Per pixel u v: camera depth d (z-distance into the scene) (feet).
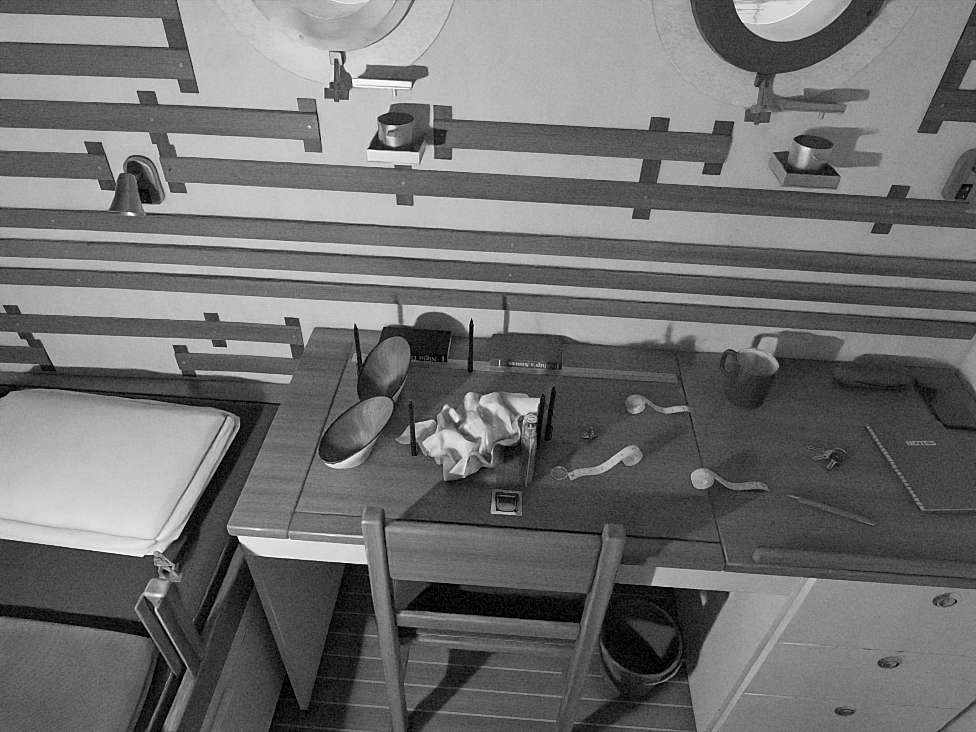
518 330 4.721
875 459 3.967
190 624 3.370
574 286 4.413
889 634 3.724
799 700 4.317
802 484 3.800
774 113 3.634
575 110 3.696
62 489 3.873
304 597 4.812
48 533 3.782
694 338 4.664
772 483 3.799
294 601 4.572
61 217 4.274
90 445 4.113
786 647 3.888
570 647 4.097
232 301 4.721
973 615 3.547
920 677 4.020
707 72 3.508
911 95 3.524
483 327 4.724
